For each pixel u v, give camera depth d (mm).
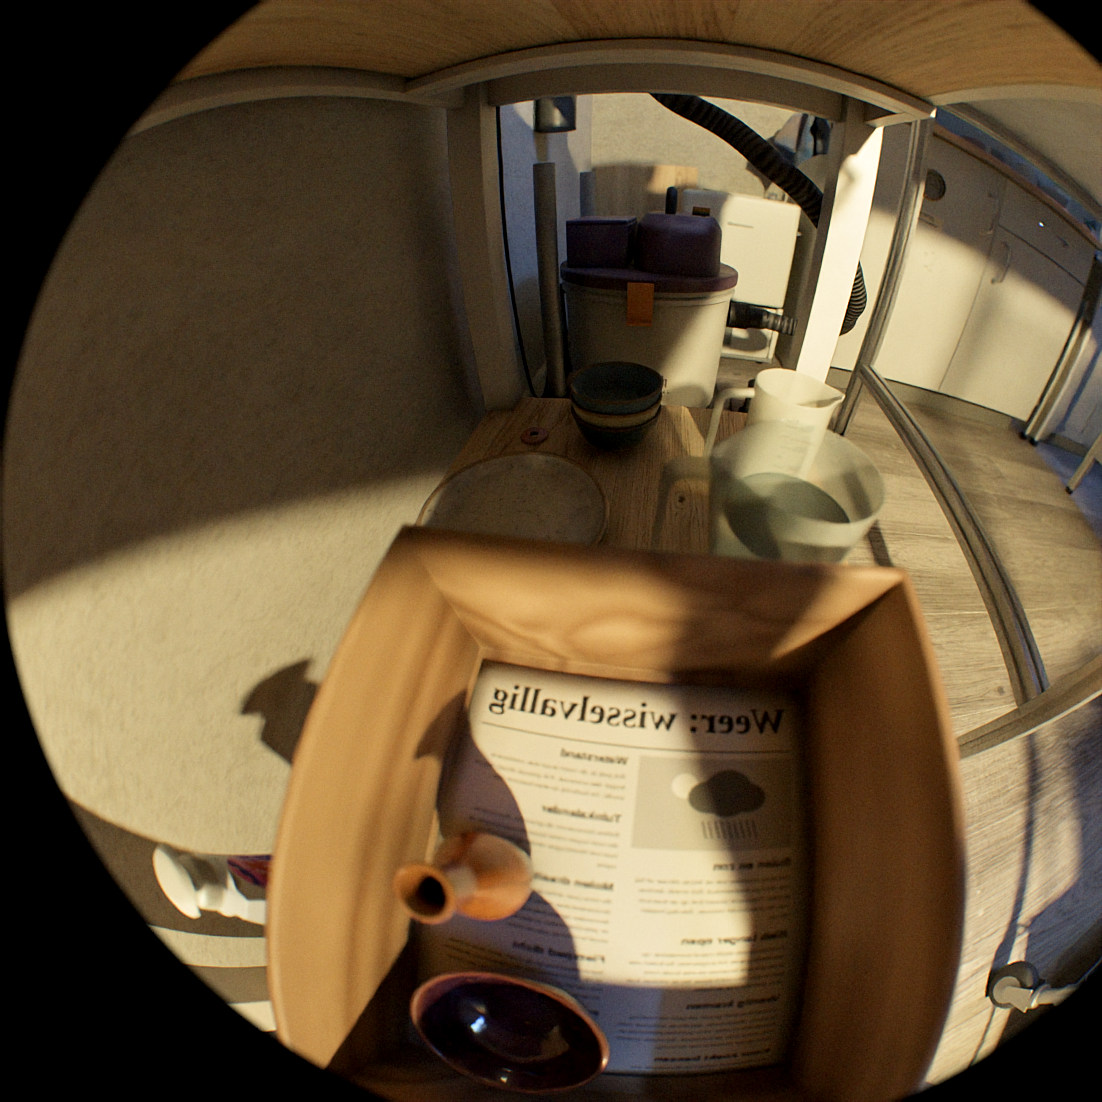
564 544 183
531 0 69
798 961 119
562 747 234
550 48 138
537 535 344
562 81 230
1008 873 209
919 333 863
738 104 747
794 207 788
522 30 106
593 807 205
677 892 165
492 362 487
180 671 119
